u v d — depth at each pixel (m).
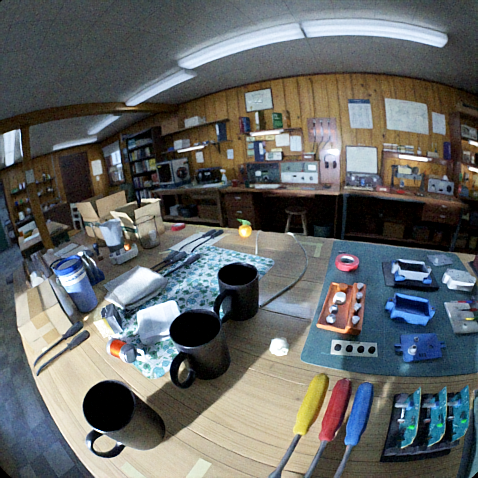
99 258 0.738
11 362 0.799
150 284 0.544
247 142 2.991
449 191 1.593
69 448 0.402
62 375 0.248
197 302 0.482
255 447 0.174
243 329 0.395
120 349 0.303
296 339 0.353
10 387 0.556
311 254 0.642
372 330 0.328
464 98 1.126
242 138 3.016
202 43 1.261
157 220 0.927
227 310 0.410
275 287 0.512
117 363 0.309
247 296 0.389
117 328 0.380
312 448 0.158
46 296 0.372
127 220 0.839
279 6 0.766
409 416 0.129
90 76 1.219
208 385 0.279
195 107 3.133
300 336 0.359
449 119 1.408
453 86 1.145
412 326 0.302
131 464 0.127
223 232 0.876
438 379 0.175
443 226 1.951
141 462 0.135
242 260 0.651
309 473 0.108
